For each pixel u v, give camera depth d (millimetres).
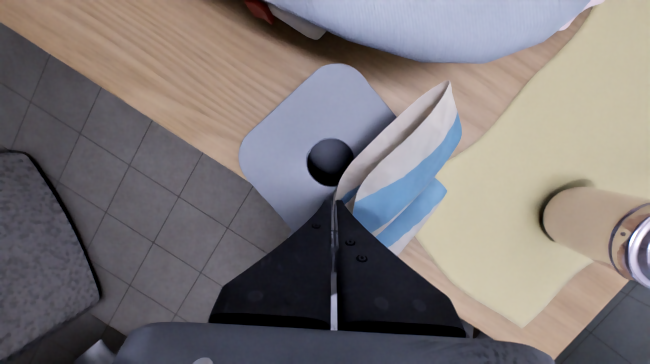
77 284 1145
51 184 1212
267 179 181
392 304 89
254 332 74
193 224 1185
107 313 1287
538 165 280
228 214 1166
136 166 1167
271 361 67
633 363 693
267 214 1151
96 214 1216
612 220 212
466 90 276
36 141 1188
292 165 179
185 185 1162
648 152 270
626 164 274
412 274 102
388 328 85
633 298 767
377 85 282
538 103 272
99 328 1302
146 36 294
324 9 154
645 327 711
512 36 147
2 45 1137
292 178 180
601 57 261
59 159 1192
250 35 285
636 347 705
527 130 276
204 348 70
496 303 305
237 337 72
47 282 1042
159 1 288
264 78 290
